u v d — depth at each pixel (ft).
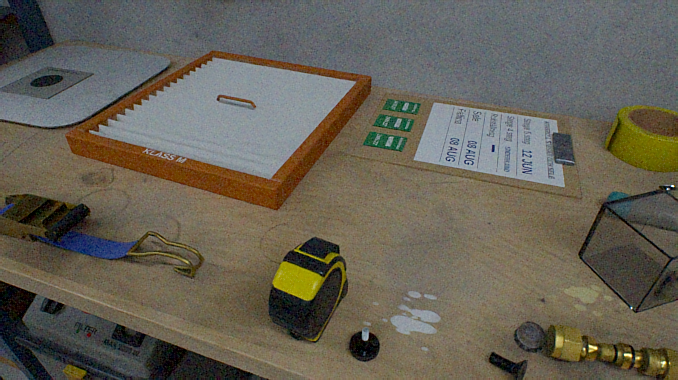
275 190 1.700
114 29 3.177
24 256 1.561
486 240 1.632
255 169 1.869
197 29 2.930
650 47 2.100
